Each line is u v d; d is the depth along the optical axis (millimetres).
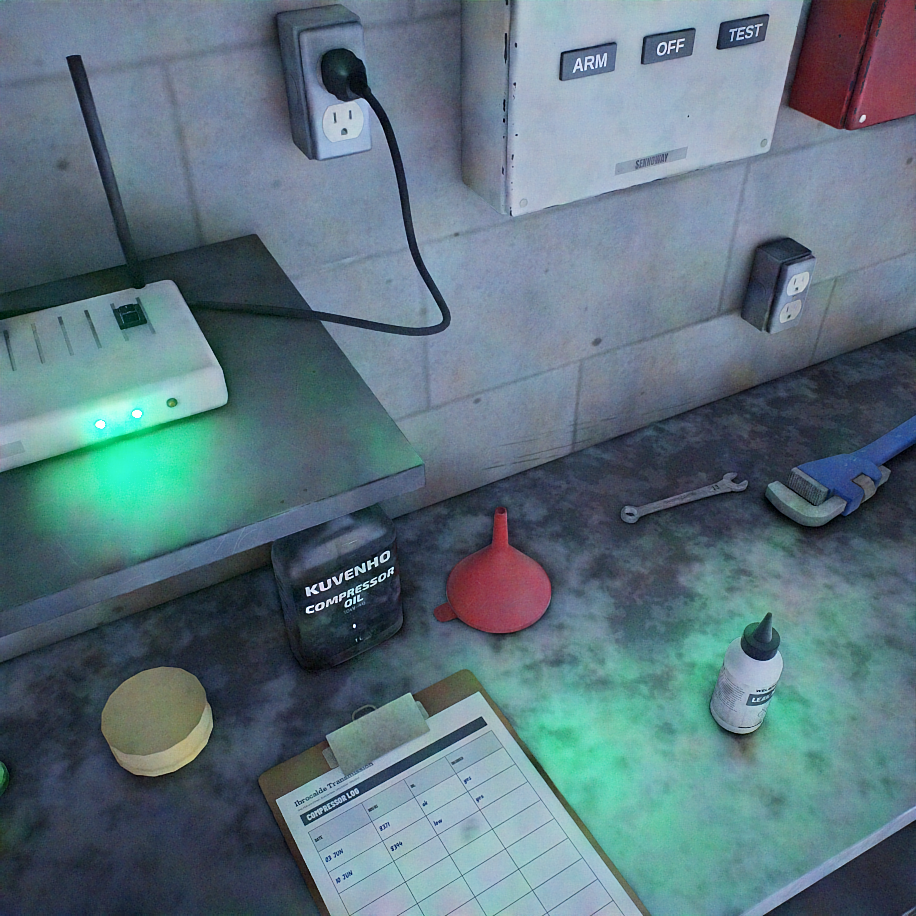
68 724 871
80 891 752
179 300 629
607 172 805
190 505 526
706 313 1127
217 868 765
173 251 755
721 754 840
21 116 643
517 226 908
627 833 785
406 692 894
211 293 703
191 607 978
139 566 494
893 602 973
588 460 1151
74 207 697
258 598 986
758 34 787
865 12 860
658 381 1163
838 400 1239
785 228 1101
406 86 765
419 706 877
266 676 910
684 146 829
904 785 816
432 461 1054
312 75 668
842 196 1116
